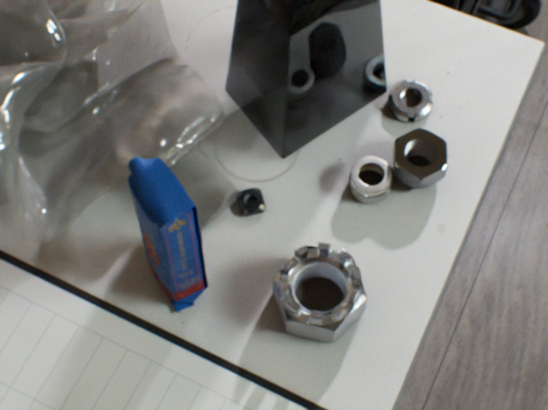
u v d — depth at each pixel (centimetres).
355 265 68.3
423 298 70.0
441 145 71.8
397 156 71.5
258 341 68.9
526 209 160.8
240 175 73.3
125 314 69.2
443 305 155.2
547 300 155.5
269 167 73.5
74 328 68.7
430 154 73.0
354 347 68.7
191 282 67.6
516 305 155.2
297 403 67.1
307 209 72.3
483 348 152.8
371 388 67.7
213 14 78.1
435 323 154.1
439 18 78.0
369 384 67.8
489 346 152.9
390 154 73.9
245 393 67.1
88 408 66.7
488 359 152.2
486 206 161.0
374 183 73.1
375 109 75.2
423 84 75.1
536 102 167.7
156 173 60.7
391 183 72.0
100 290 70.1
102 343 68.3
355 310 67.4
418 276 70.6
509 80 76.1
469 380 151.0
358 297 66.9
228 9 78.2
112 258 71.0
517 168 163.4
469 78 76.1
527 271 157.2
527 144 164.9
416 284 70.4
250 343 68.8
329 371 68.1
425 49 77.0
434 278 70.5
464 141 74.3
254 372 68.1
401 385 67.8
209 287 70.2
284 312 67.2
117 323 68.8
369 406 67.3
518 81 76.1
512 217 160.4
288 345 68.8
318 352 68.6
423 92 74.8
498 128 74.7
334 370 68.2
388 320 69.4
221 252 71.1
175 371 67.6
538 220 160.2
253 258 71.0
